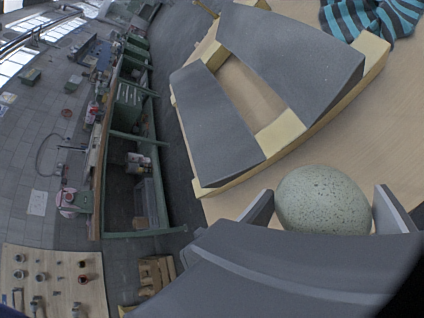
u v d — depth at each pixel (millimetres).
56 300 562
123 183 2002
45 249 875
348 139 116
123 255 1313
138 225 1259
